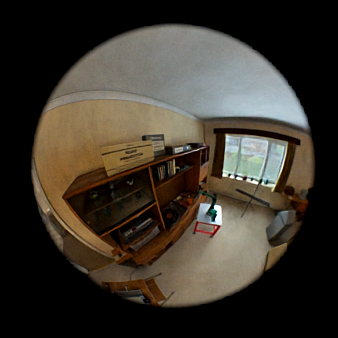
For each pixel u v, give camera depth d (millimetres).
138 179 706
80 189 212
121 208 549
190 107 1048
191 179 1569
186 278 433
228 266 445
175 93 645
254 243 596
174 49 132
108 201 398
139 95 586
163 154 794
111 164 351
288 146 550
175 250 974
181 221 1009
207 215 1145
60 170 226
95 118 399
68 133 246
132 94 534
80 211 224
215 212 767
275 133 739
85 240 304
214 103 825
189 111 1235
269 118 665
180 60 218
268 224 752
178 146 863
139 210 539
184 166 1256
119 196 459
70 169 306
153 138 669
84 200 331
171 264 708
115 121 545
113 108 489
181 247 1026
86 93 229
